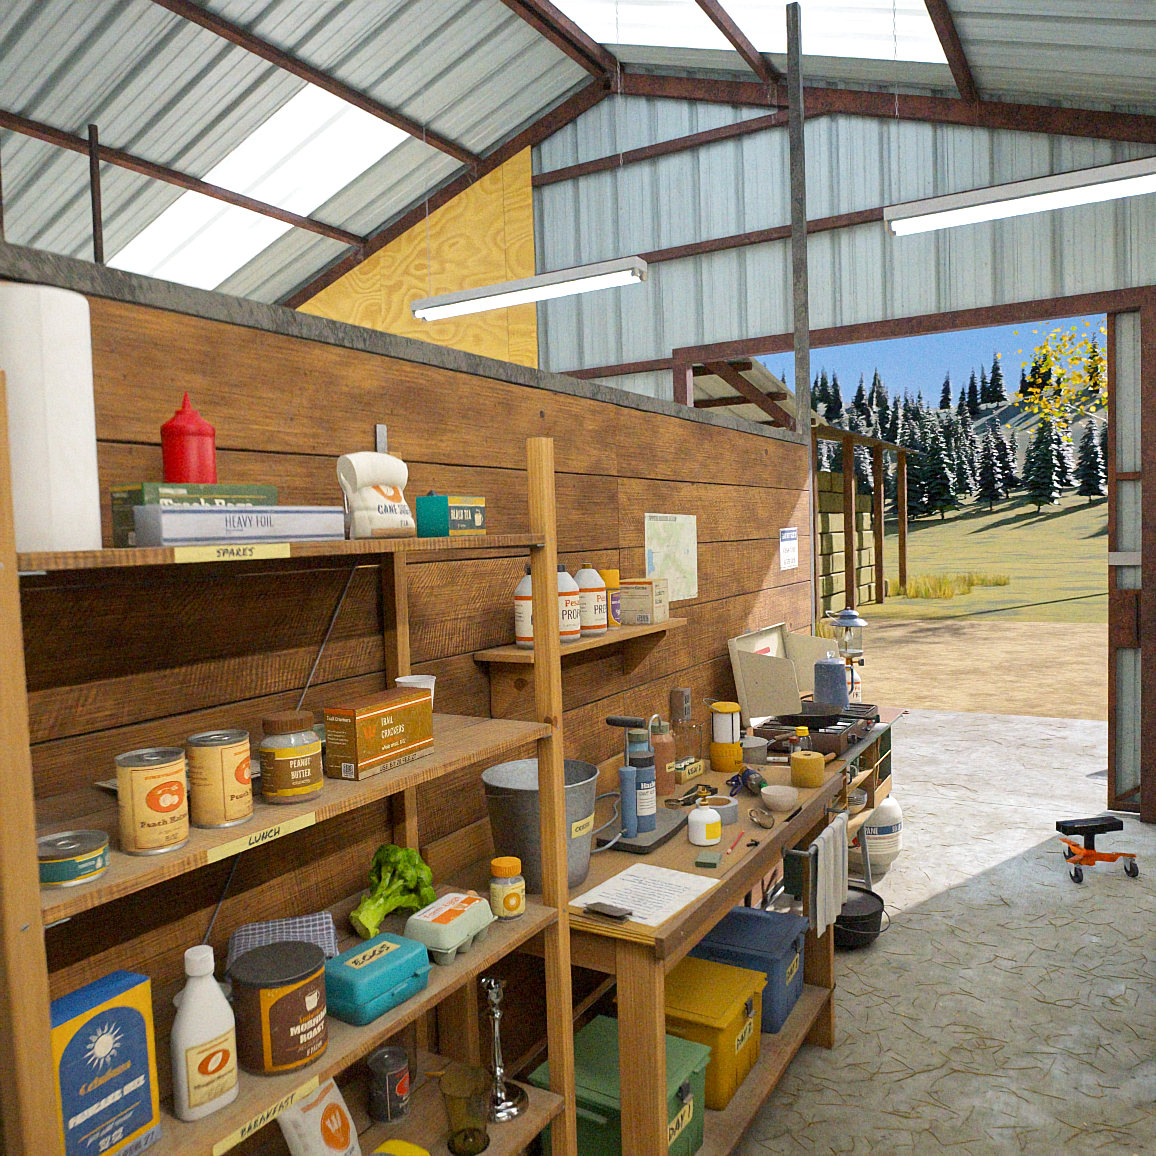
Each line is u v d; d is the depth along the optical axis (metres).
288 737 1.539
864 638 13.160
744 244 5.858
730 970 2.538
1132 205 4.814
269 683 1.697
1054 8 4.039
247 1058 1.240
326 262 7.630
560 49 5.872
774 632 3.929
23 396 0.959
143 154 5.703
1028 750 6.539
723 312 5.998
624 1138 1.858
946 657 11.092
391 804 1.980
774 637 3.918
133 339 1.460
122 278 1.439
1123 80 4.546
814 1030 2.919
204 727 1.576
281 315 1.716
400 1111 1.725
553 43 5.796
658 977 1.808
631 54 5.985
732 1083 2.336
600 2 5.295
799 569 4.462
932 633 13.476
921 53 4.850
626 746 2.266
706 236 6.022
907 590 19.734
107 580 1.425
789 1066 2.815
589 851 2.068
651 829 2.312
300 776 1.264
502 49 5.804
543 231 6.676
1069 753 6.413
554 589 1.758
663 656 3.149
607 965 1.854
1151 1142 2.393
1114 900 3.935
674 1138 2.027
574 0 5.375
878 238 5.478
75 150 5.385
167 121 5.493
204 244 6.837
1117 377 5.000
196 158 5.900
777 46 5.265
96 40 4.764
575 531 2.642
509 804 1.975
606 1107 1.960
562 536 2.581
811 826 2.693
